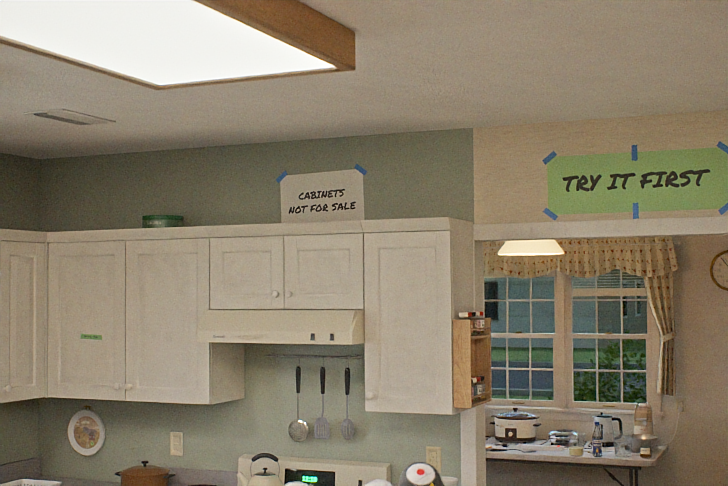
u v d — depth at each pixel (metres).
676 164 4.236
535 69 3.386
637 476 7.363
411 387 4.313
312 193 4.886
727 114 4.164
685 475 7.508
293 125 4.493
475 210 4.568
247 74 2.953
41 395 5.031
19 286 4.911
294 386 4.885
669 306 7.509
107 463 5.290
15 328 4.880
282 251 4.575
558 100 3.942
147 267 4.854
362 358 4.753
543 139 4.460
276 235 4.602
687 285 7.556
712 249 7.497
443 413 4.252
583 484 7.797
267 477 4.661
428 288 4.303
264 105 4.006
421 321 4.307
